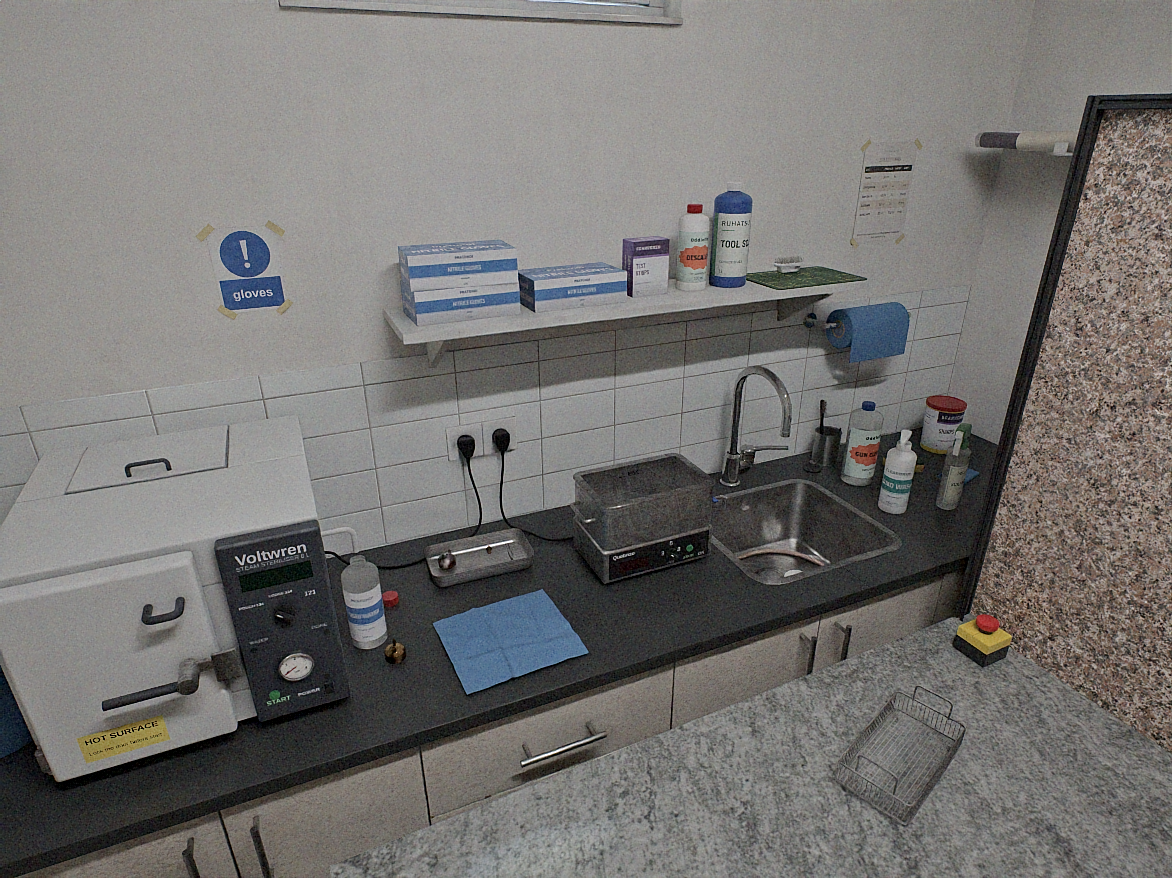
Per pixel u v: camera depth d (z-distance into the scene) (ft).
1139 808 3.621
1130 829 3.515
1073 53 5.954
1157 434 3.702
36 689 3.229
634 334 5.770
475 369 5.331
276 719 3.959
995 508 4.605
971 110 6.330
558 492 6.054
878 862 3.368
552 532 5.718
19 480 4.398
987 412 7.272
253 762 3.696
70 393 4.358
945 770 3.789
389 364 5.055
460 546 5.439
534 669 4.272
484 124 4.734
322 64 4.242
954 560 5.328
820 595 4.950
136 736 3.508
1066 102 6.070
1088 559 4.145
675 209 5.530
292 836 3.876
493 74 4.641
